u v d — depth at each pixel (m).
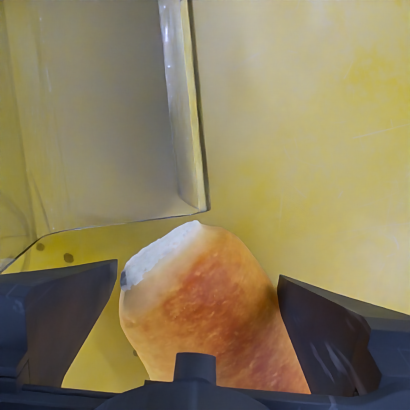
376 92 0.224
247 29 0.207
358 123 0.224
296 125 0.217
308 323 0.146
